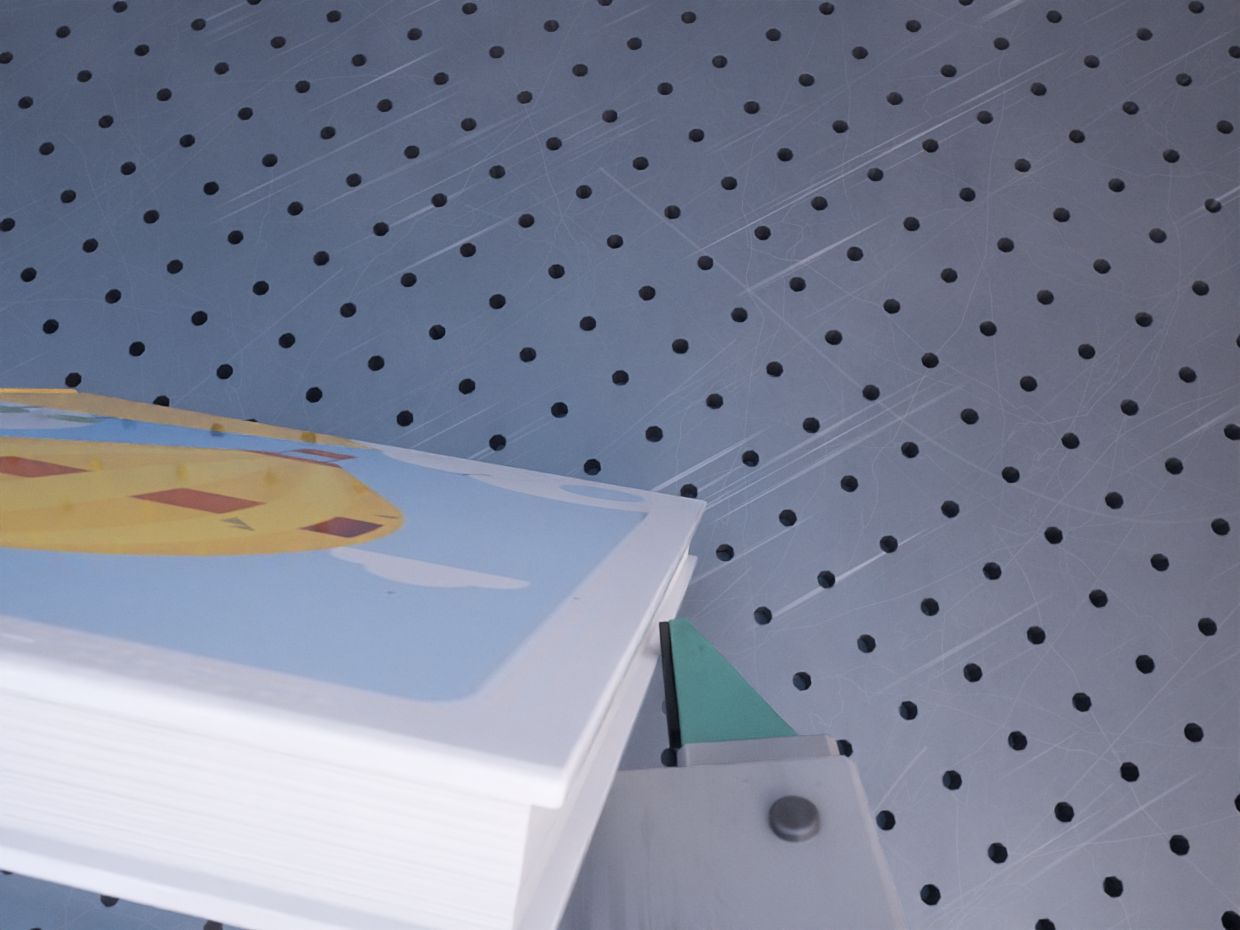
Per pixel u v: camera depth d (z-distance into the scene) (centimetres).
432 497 21.5
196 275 37.7
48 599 10.5
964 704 32.3
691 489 35.4
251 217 38.3
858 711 32.4
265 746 8.7
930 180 37.8
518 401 35.8
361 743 8.3
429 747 8.3
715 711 15.9
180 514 15.7
